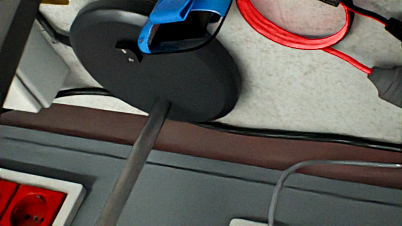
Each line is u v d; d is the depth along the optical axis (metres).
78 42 0.618
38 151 0.761
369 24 0.500
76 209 0.698
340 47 0.532
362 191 0.613
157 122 0.629
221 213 0.644
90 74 0.657
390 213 0.591
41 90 0.677
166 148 0.799
